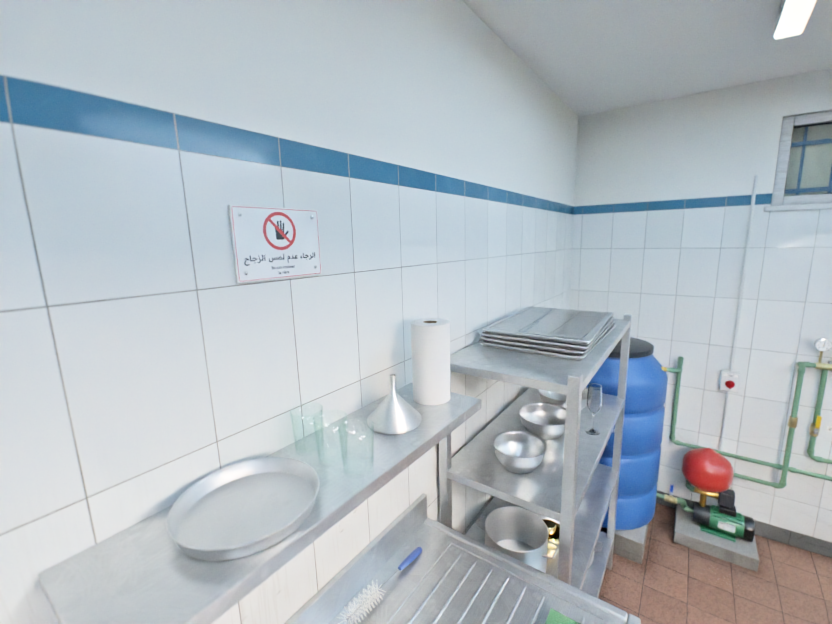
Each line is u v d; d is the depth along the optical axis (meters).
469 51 1.386
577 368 1.237
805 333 2.131
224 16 0.688
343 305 0.990
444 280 1.382
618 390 2.001
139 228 0.611
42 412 0.537
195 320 0.694
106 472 0.604
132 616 0.479
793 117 2.037
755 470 2.363
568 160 2.513
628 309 2.626
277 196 0.807
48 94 0.513
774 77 2.026
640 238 2.515
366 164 1.012
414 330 1.065
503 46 1.604
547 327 1.492
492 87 1.555
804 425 2.197
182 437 0.693
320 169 0.892
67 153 0.534
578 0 1.334
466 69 1.380
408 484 1.306
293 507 0.669
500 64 1.596
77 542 0.581
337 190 0.940
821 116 1.976
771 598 1.984
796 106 2.006
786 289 2.146
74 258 0.550
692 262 2.374
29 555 0.536
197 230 0.683
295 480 0.746
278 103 0.790
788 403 2.222
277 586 0.894
